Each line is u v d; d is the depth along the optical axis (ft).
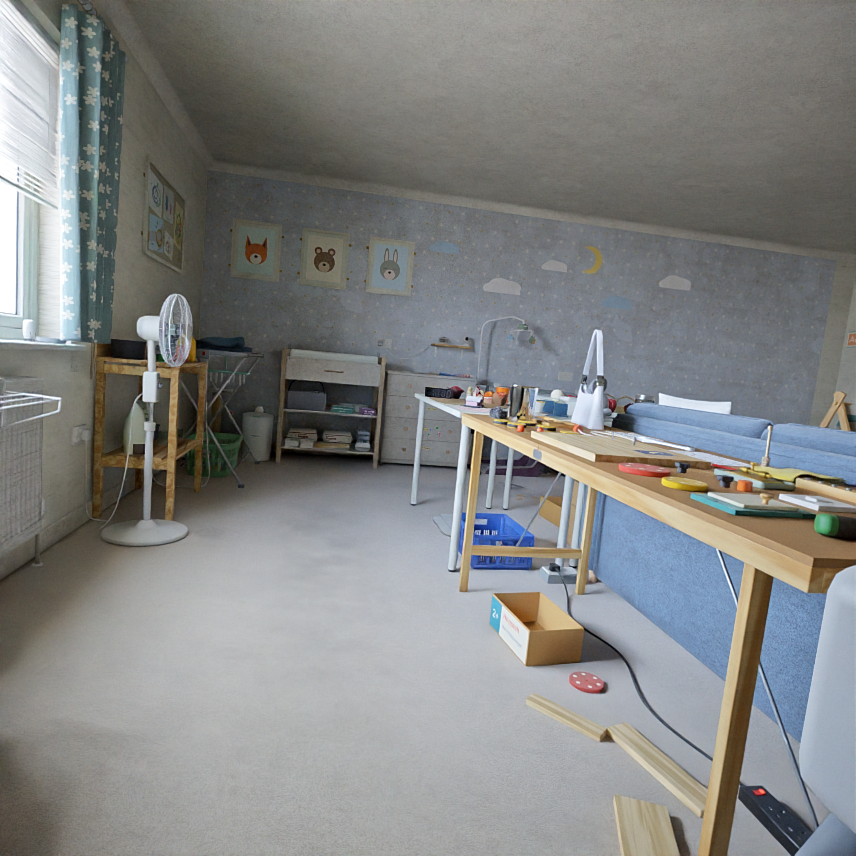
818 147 11.705
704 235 18.826
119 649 5.606
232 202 16.409
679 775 4.439
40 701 4.710
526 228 17.901
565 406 8.993
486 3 8.103
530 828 3.860
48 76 7.562
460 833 3.764
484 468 17.265
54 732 4.361
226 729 4.576
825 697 0.713
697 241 18.890
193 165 14.680
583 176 14.612
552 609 6.763
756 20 7.932
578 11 8.092
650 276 18.775
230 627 6.253
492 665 5.959
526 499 14.085
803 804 4.331
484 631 6.722
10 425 6.172
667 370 19.297
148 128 11.091
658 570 6.725
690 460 4.474
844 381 20.139
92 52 7.418
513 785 4.249
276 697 5.062
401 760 4.405
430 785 4.171
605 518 8.036
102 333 8.376
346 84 10.879
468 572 7.827
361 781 4.147
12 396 5.921
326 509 11.454
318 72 10.518
